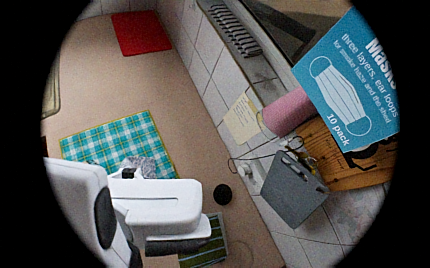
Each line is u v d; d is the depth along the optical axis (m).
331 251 0.344
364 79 0.147
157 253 0.112
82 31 0.648
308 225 0.396
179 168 0.569
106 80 0.602
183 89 0.709
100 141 0.509
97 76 0.595
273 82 0.455
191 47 0.644
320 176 0.326
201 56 0.599
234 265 0.495
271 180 0.385
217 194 0.566
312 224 0.382
